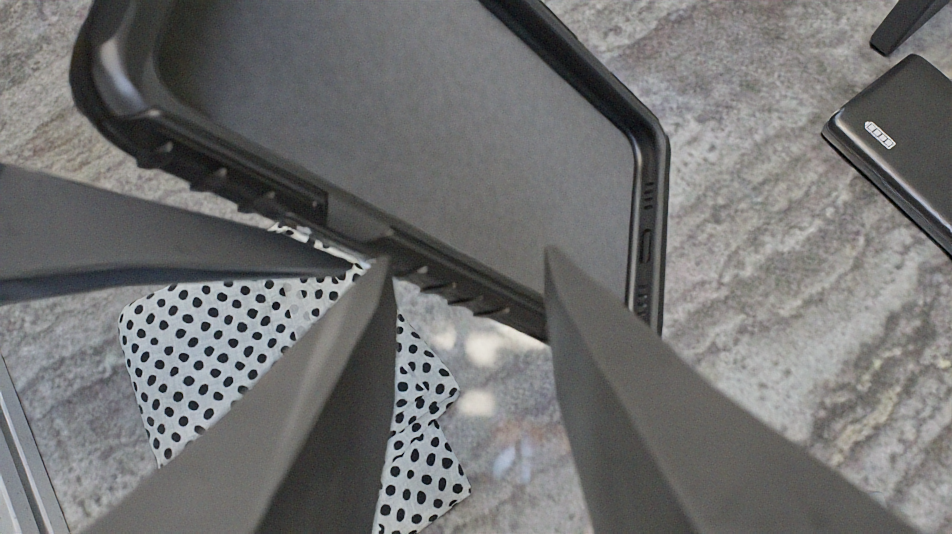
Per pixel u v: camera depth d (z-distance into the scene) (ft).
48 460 1.409
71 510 1.375
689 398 0.206
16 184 0.298
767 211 1.390
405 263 0.390
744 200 1.402
